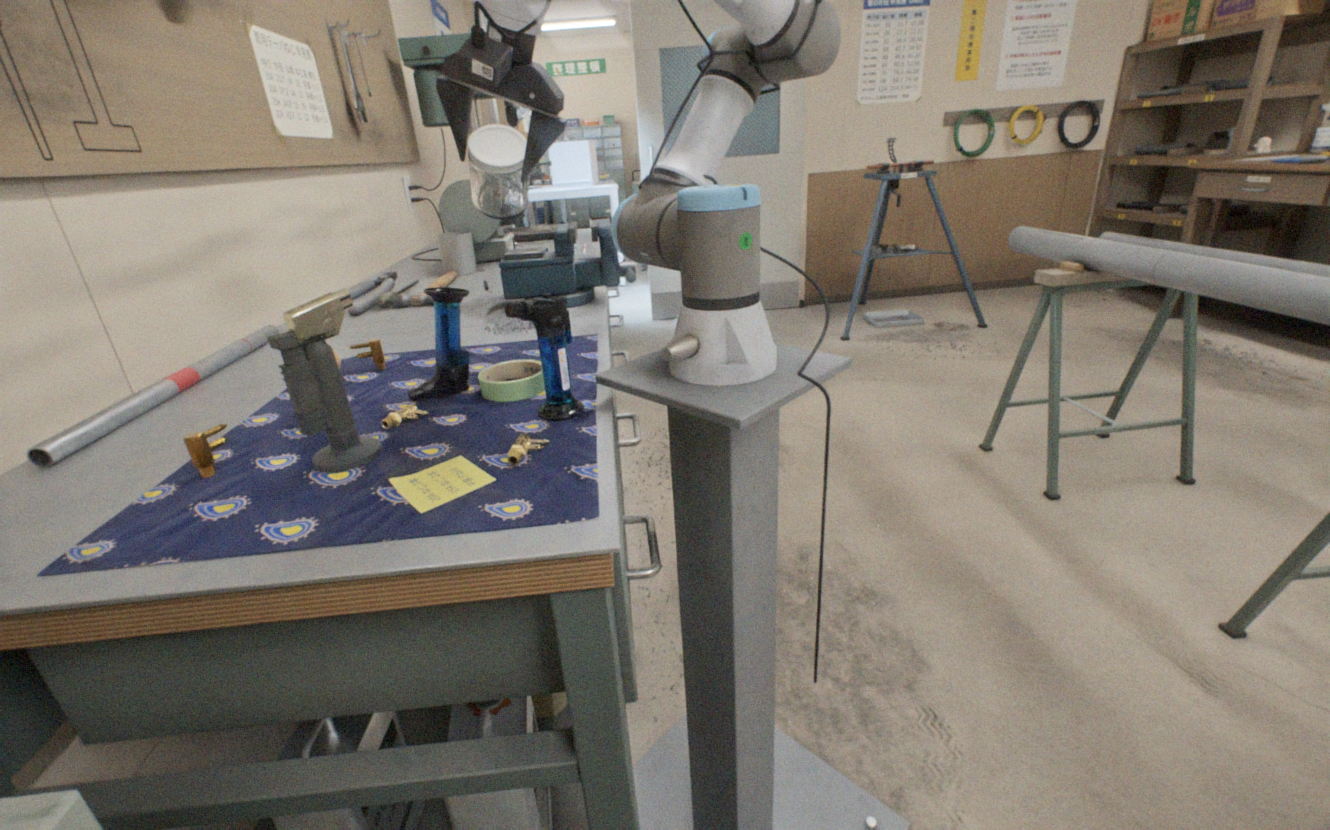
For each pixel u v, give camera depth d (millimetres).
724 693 849
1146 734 1170
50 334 751
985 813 1058
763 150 3895
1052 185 4125
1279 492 1857
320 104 1503
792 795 1099
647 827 1066
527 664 612
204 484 611
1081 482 1989
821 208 4082
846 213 4105
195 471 641
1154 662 1321
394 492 568
